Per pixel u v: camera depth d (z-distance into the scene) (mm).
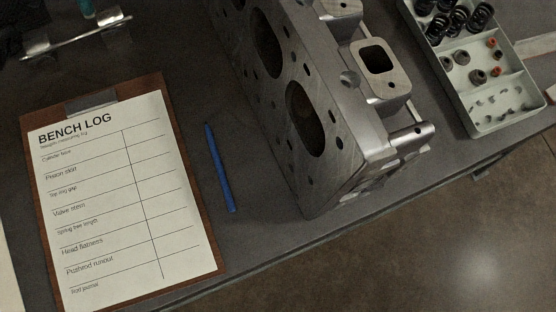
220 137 683
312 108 548
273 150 670
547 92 731
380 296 1483
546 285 1513
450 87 707
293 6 515
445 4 787
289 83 559
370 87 491
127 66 717
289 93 576
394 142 469
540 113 724
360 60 503
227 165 669
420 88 728
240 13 625
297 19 508
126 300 593
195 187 652
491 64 749
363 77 494
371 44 516
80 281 598
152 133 676
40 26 733
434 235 1560
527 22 788
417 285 1499
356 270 1509
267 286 1479
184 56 728
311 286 1485
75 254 610
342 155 493
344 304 1469
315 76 493
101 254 612
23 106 686
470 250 1547
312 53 493
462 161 688
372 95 487
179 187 650
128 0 761
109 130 674
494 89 733
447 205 1599
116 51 726
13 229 620
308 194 605
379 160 460
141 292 598
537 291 1504
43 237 615
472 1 788
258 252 629
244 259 624
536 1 807
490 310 1478
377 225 1565
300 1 535
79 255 610
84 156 659
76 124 675
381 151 463
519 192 1628
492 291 1500
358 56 504
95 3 757
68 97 695
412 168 681
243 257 625
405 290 1492
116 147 666
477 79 725
